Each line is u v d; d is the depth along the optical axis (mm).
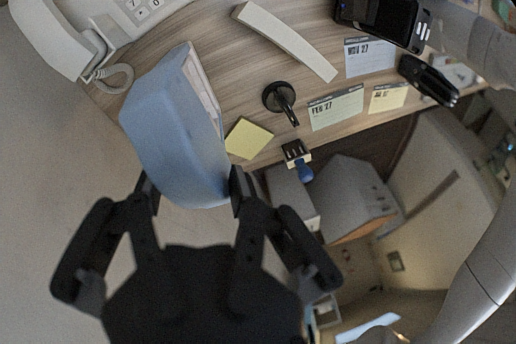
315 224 1400
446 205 1177
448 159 1050
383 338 127
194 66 159
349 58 216
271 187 1543
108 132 209
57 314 51
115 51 101
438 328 73
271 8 150
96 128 185
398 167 2067
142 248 55
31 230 63
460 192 935
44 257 68
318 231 4270
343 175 1589
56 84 107
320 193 1869
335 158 1697
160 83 71
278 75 233
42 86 84
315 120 317
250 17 109
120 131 238
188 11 134
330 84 256
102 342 76
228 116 276
